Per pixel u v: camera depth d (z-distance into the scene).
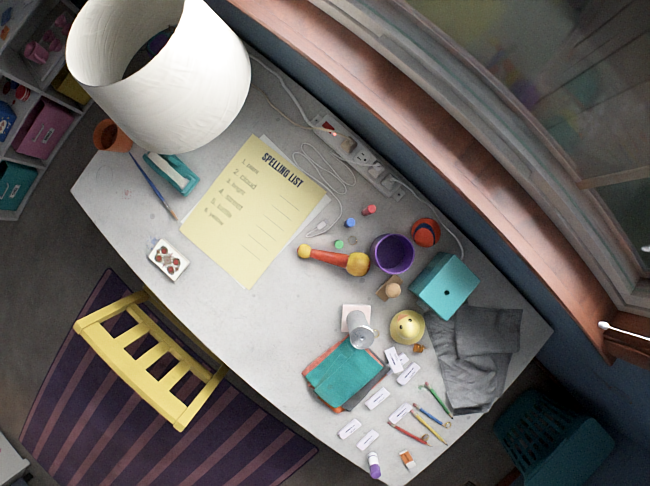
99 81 0.596
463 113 0.557
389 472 0.847
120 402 1.575
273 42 0.770
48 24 1.250
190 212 0.870
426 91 0.612
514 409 1.521
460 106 0.557
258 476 1.563
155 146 0.663
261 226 0.867
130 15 0.579
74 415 1.569
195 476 1.561
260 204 0.869
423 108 0.616
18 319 1.589
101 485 1.551
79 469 1.554
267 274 0.866
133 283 1.599
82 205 0.872
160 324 1.590
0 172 1.574
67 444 1.560
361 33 0.600
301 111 0.866
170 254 0.851
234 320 0.862
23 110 1.234
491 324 0.849
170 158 0.825
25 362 1.580
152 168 0.821
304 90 0.881
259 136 0.877
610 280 0.571
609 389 0.828
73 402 1.572
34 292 1.596
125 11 0.555
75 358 1.582
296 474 1.567
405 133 0.615
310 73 0.779
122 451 1.563
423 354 0.859
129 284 1.599
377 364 0.841
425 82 0.550
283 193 0.870
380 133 0.779
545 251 0.608
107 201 0.872
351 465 1.569
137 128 0.581
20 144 1.337
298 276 0.866
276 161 0.872
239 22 0.809
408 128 0.615
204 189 0.873
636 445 0.965
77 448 1.560
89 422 1.568
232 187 0.870
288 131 0.877
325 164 0.875
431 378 0.857
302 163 0.875
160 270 0.866
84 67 0.518
